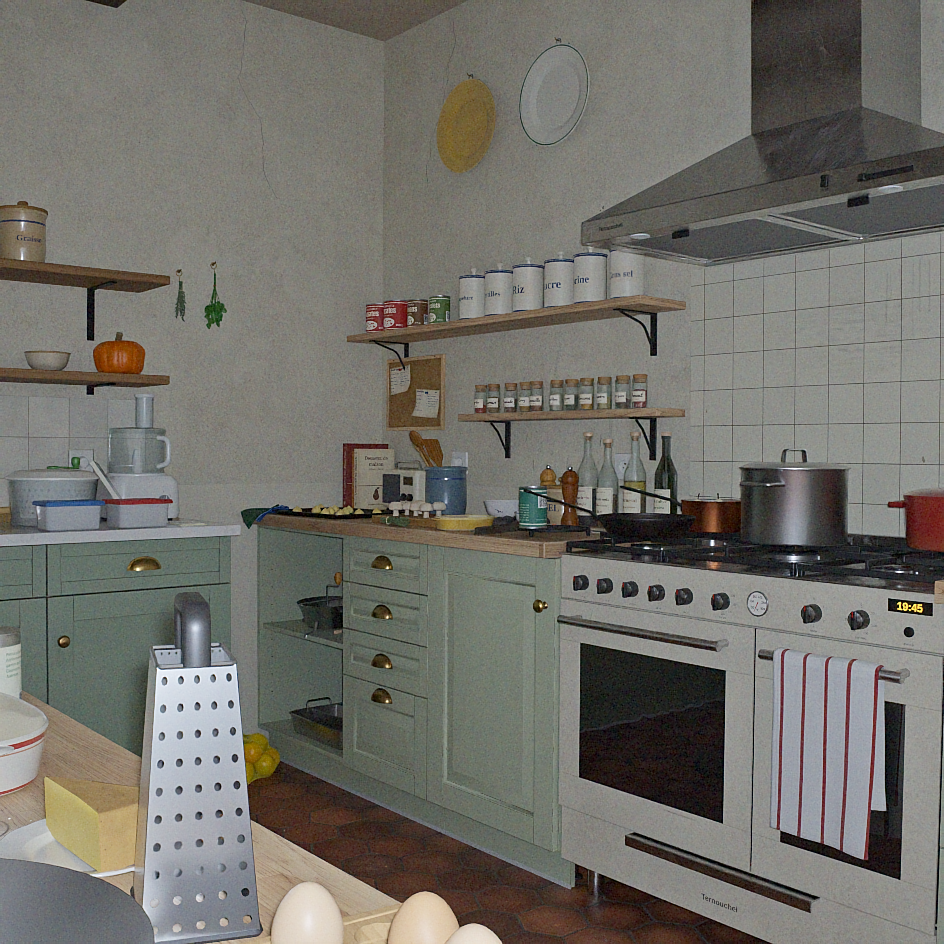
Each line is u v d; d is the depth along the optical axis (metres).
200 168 3.774
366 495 4.076
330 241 4.123
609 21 3.333
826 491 2.375
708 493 3.049
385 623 3.274
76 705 2.954
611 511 3.148
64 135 3.466
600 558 2.591
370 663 3.347
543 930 2.516
